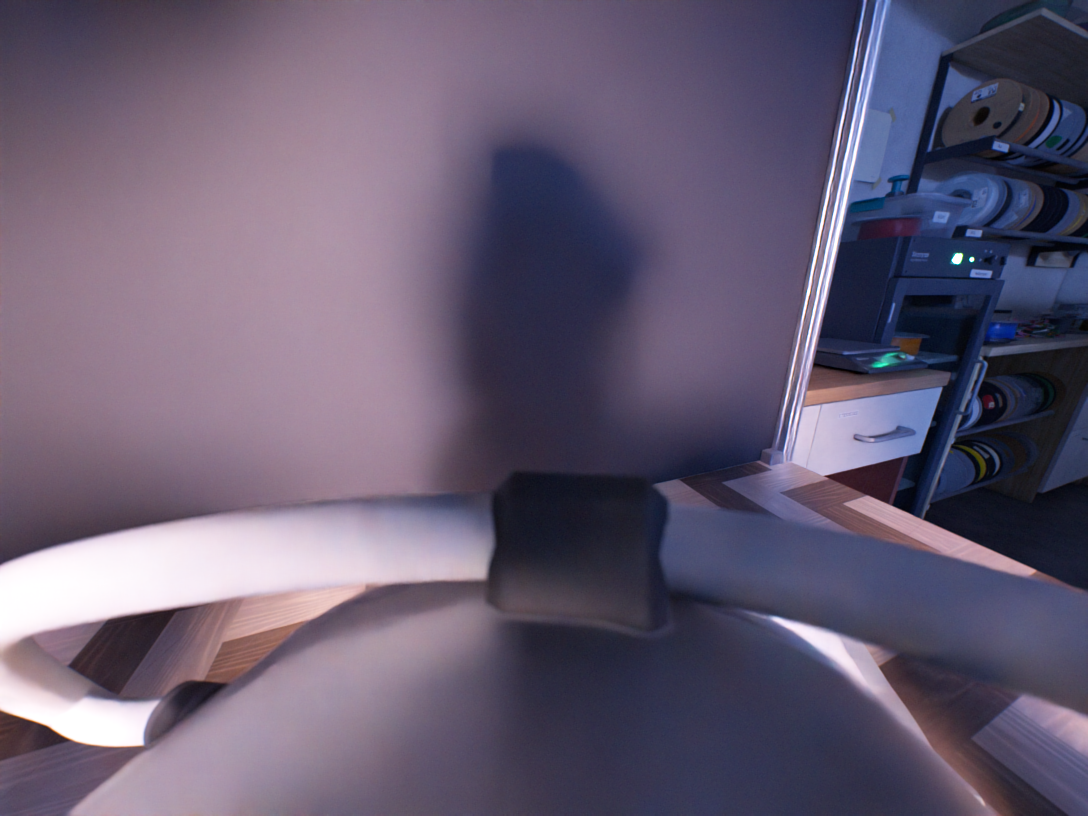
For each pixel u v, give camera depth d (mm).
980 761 185
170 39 208
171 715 54
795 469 493
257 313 262
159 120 217
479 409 345
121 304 235
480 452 359
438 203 283
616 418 406
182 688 58
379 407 312
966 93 1356
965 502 1850
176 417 263
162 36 207
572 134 303
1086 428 1739
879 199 1045
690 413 443
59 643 250
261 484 297
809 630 226
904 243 966
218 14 212
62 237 216
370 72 245
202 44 214
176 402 261
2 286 213
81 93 202
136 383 249
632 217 343
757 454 512
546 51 278
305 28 227
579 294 347
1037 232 1519
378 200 268
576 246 332
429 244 289
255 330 265
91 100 205
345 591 296
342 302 280
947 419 1281
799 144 385
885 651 243
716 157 355
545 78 283
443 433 339
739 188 375
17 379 227
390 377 308
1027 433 1814
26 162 202
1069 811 165
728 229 385
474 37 260
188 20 209
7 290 214
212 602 285
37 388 232
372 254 277
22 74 193
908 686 221
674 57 313
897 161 1343
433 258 293
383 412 315
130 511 270
